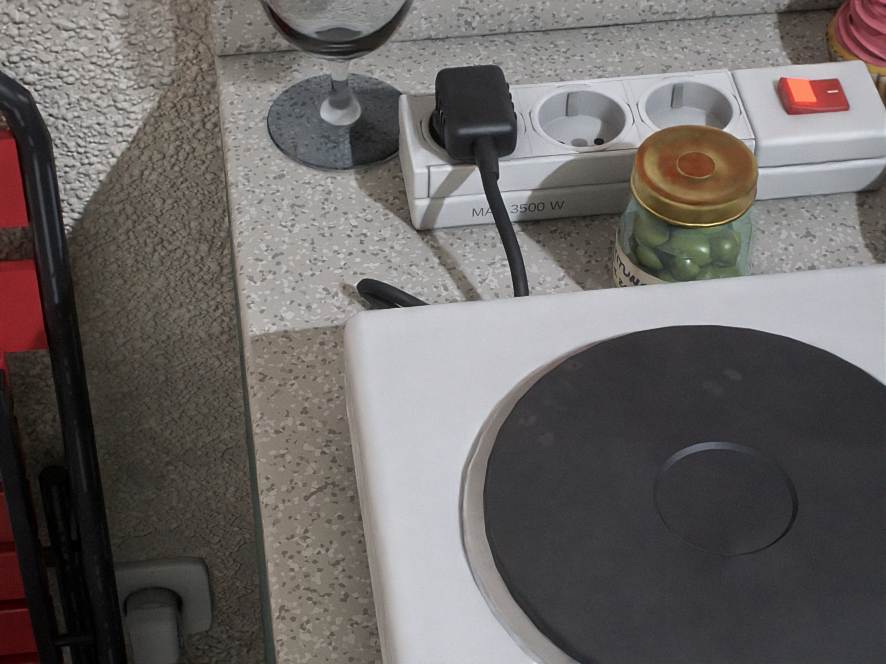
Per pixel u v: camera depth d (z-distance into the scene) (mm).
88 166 1146
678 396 796
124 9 1072
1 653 1339
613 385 799
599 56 1066
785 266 961
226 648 1496
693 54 1068
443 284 949
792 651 714
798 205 990
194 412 1306
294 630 814
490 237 971
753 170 884
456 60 1061
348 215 980
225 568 1427
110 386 1277
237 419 1317
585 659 714
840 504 760
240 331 1041
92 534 1262
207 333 1256
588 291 853
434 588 745
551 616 723
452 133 929
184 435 1320
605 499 760
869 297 852
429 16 1060
